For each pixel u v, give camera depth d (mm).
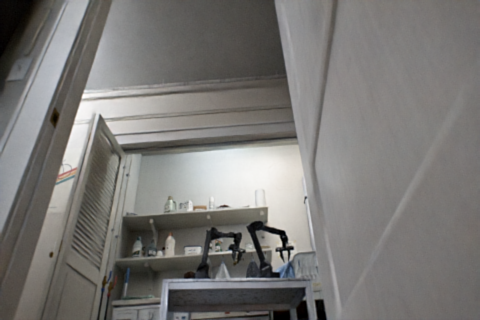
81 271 2181
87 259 2297
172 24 2866
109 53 3046
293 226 3575
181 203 3581
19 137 1077
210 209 3388
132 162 3811
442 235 246
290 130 2975
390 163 358
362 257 485
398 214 325
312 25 671
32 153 1046
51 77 1230
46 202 1095
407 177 320
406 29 299
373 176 414
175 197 3834
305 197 3619
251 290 2153
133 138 3008
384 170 377
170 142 2994
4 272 891
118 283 3212
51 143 1133
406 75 306
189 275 2666
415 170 303
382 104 368
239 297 2251
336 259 659
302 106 889
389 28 335
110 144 2820
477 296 210
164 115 3155
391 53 335
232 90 3311
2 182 983
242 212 3431
